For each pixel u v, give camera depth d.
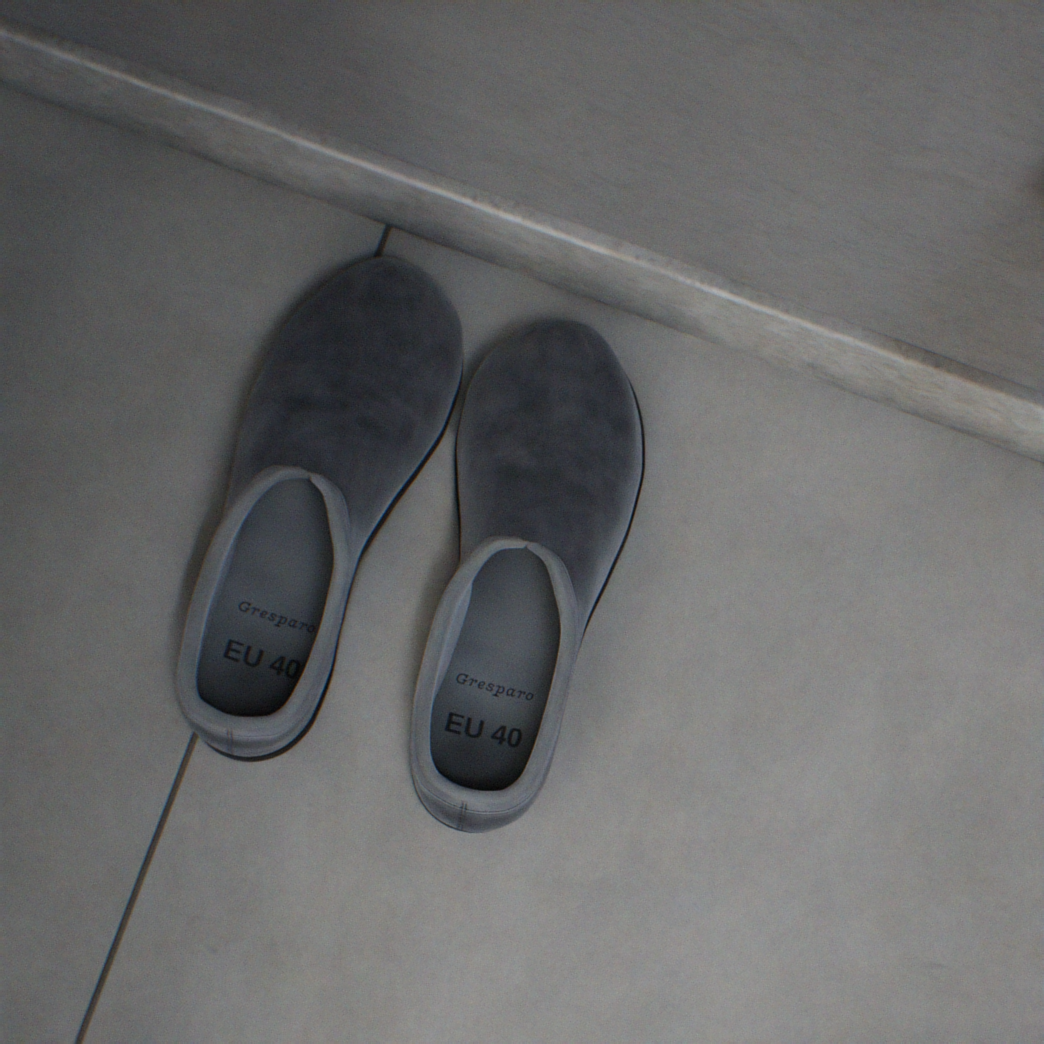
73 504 1.610
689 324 1.639
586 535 1.566
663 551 1.637
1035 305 1.480
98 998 1.569
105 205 1.638
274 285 1.640
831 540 1.647
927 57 1.262
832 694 1.633
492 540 1.547
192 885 1.583
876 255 1.486
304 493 1.611
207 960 1.577
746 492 1.647
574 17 1.340
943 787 1.631
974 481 1.661
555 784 1.610
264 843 1.590
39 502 1.608
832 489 1.652
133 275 1.633
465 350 1.645
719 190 1.473
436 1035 1.583
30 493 1.608
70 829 1.581
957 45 1.243
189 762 1.593
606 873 1.605
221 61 1.528
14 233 1.631
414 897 1.593
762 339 1.624
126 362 1.625
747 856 1.614
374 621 1.615
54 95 1.627
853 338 1.584
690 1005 1.598
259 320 1.636
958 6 1.210
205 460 1.621
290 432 1.552
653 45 1.340
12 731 1.587
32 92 1.634
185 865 1.584
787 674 1.633
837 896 1.615
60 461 1.613
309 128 1.573
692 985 1.600
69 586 1.602
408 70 1.459
